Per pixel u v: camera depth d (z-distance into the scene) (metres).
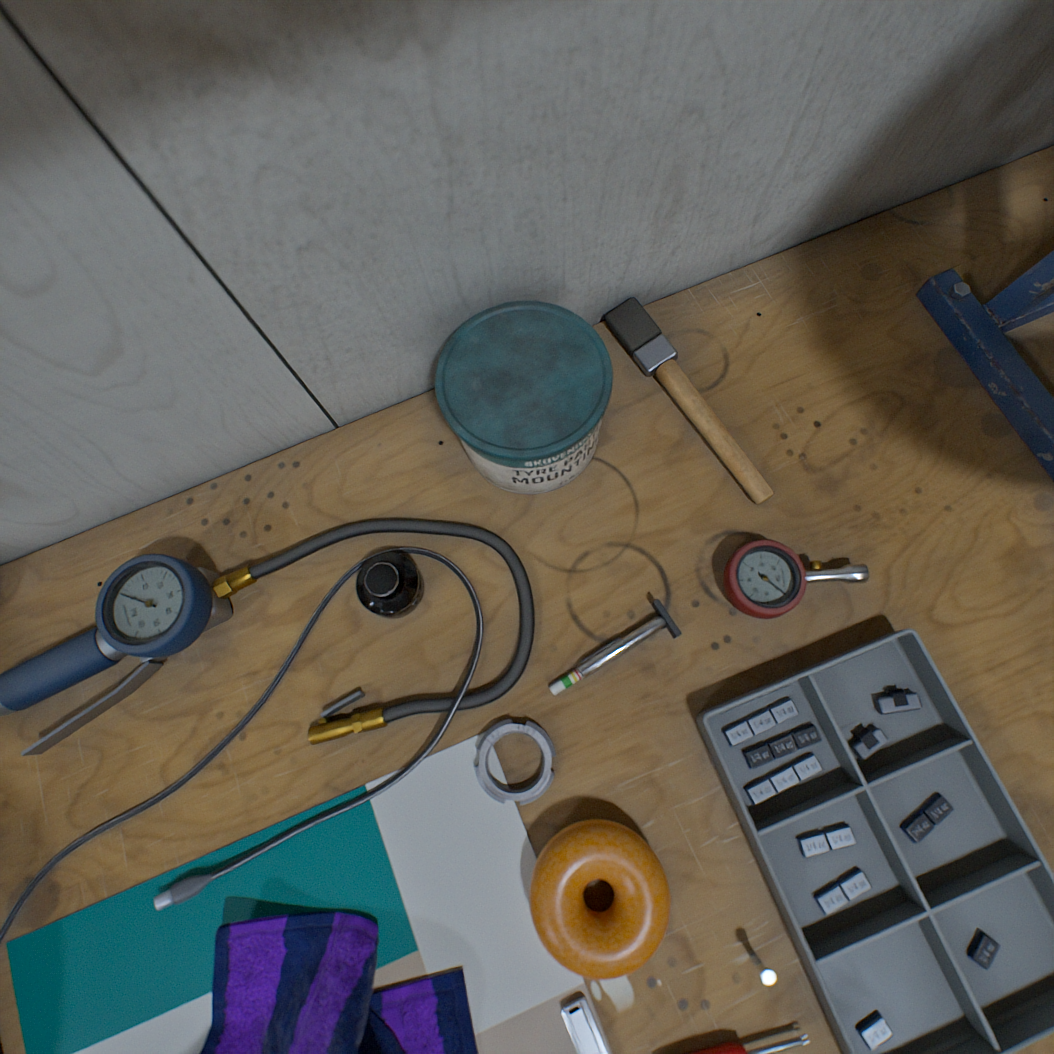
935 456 0.514
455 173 0.363
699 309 0.566
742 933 0.422
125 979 0.430
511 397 0.444
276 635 0.498
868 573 0.467
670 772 0.454
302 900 0.440
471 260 0.434
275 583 0.510
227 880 0.446
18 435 0.407
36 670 0.463
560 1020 0.411
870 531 0.499
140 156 0.285
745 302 0.566
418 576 0.484
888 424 0.525
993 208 0.584
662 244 0.504
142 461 0.485
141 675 0.472
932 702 0.454
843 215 0.573
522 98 0.337
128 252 0.324
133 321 0.364
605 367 0.446
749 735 0.450
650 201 0.452
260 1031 0.411
